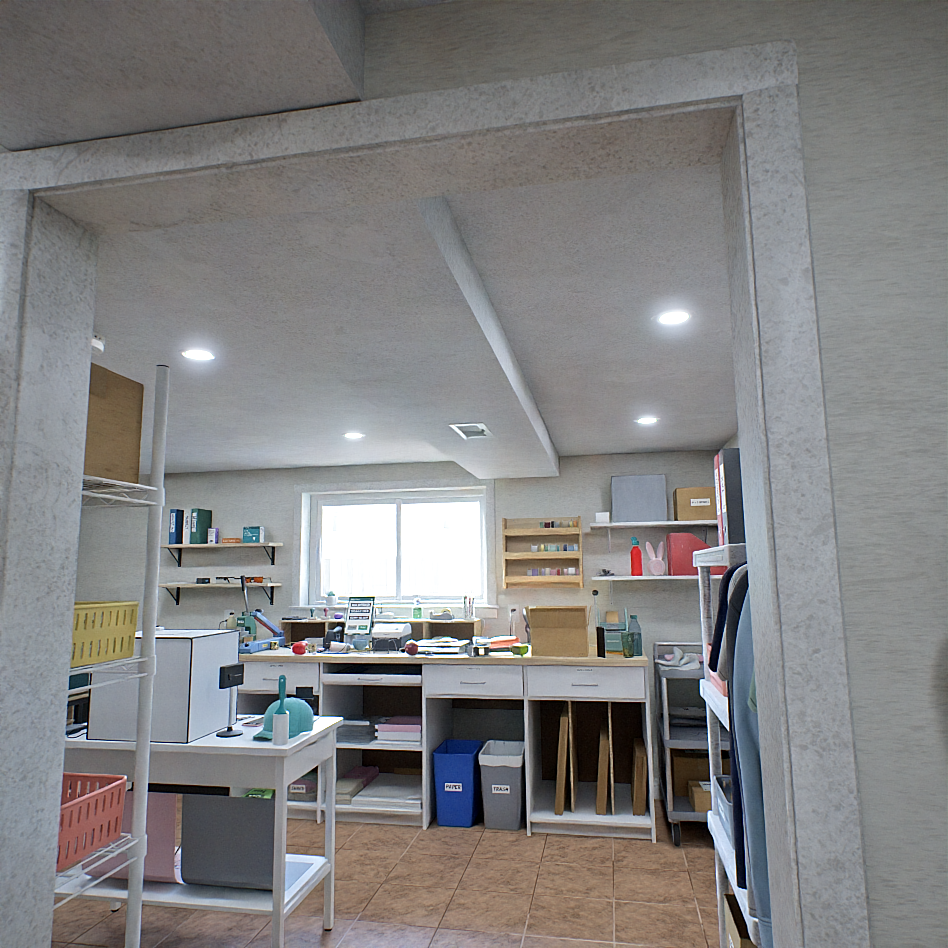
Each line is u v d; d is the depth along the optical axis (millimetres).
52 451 996
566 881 3047
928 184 758
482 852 3373
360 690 4475
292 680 3912
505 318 2040
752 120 792
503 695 3681
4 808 895
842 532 726
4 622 906
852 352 749
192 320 2024
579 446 4170
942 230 748
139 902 1320
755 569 806
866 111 781
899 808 682
